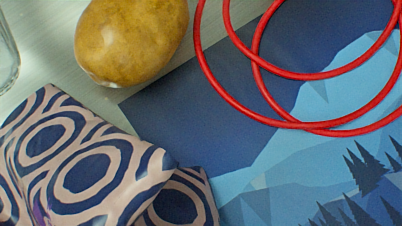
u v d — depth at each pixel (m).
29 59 0.570
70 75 0.565
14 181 0.518
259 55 0.568
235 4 0.584
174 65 0.567
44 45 0.573
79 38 0.517
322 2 0.582
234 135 0.548
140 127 0.551
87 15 0.518
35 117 0.514
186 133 0.549
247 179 0.538
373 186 0.535
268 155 0.543
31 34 0.577
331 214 0.529
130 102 0.557
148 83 0.563
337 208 0.530
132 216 0.394
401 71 0.563
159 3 0.521
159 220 0.466
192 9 0.582
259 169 0.540
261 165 0.541
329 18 0.578
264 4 0.583
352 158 0.542
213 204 0.504
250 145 0.546
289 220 0.528
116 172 0.404
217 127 0.550
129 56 0.510
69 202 0.405
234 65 0.566
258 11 0.581
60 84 0.563
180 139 0.547
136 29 0.510
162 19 0.520
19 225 0.525
